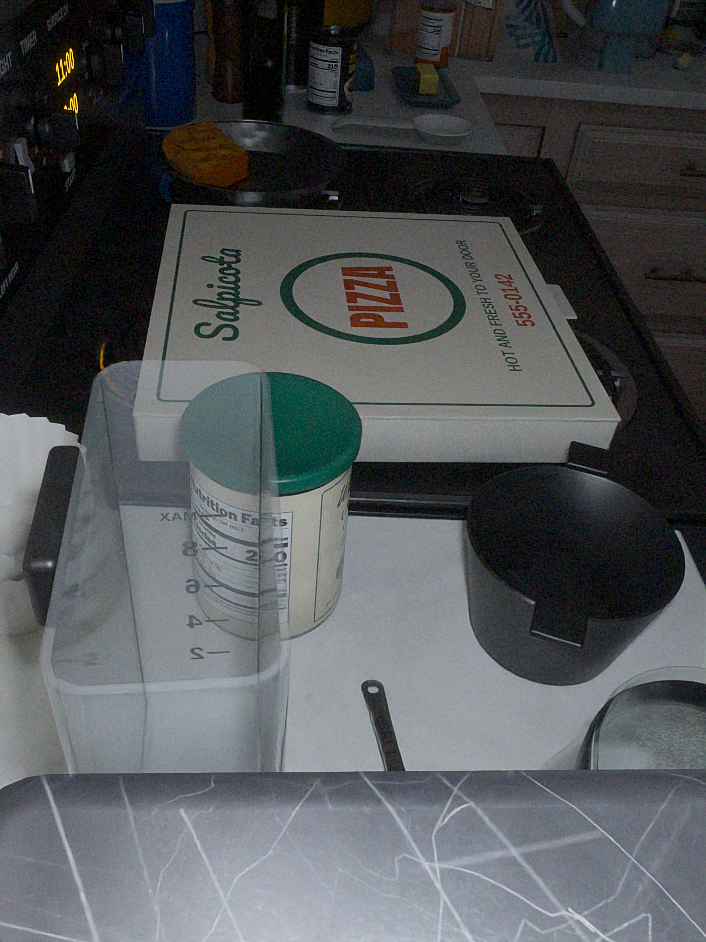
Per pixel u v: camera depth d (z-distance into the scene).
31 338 0.714
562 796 0.091
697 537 0.645
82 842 0.083
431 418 0.603
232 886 0.081
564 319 0.728
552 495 0.541
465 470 0.653
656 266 1.809
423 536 0.599
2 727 0.458
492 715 0.489
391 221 0.857
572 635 0.420
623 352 0.810
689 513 0.629
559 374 0.659
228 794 0.089
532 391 0.638
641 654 0.533
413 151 1.185
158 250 0.897
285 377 0.498
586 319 0.855
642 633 0.546
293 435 0.458
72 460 0.286
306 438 0.457
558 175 1.152
